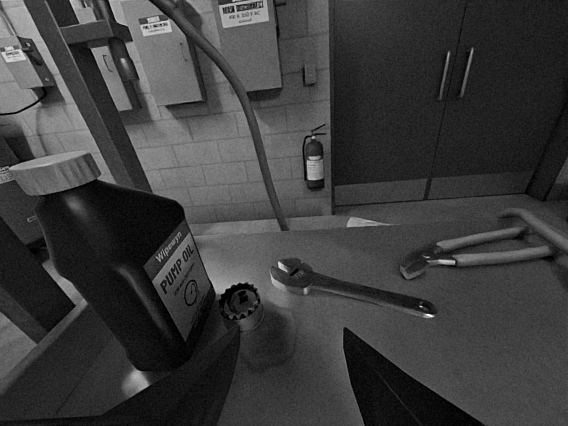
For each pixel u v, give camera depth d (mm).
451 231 375
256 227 2149
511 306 251
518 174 2032
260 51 1437
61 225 146
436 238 364
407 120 1873
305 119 1777
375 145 1988
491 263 301
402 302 261
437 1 1506
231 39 1416
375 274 313
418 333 237
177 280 219
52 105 1848
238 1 1324
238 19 1365
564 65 1629
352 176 2142
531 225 326
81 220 146
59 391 214
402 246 357
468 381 196
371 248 361
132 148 390
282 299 294
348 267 331
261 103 1741
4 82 1785
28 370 192
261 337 252
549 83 1687
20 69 1632
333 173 1976
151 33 1474
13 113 1774
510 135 1879
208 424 78
